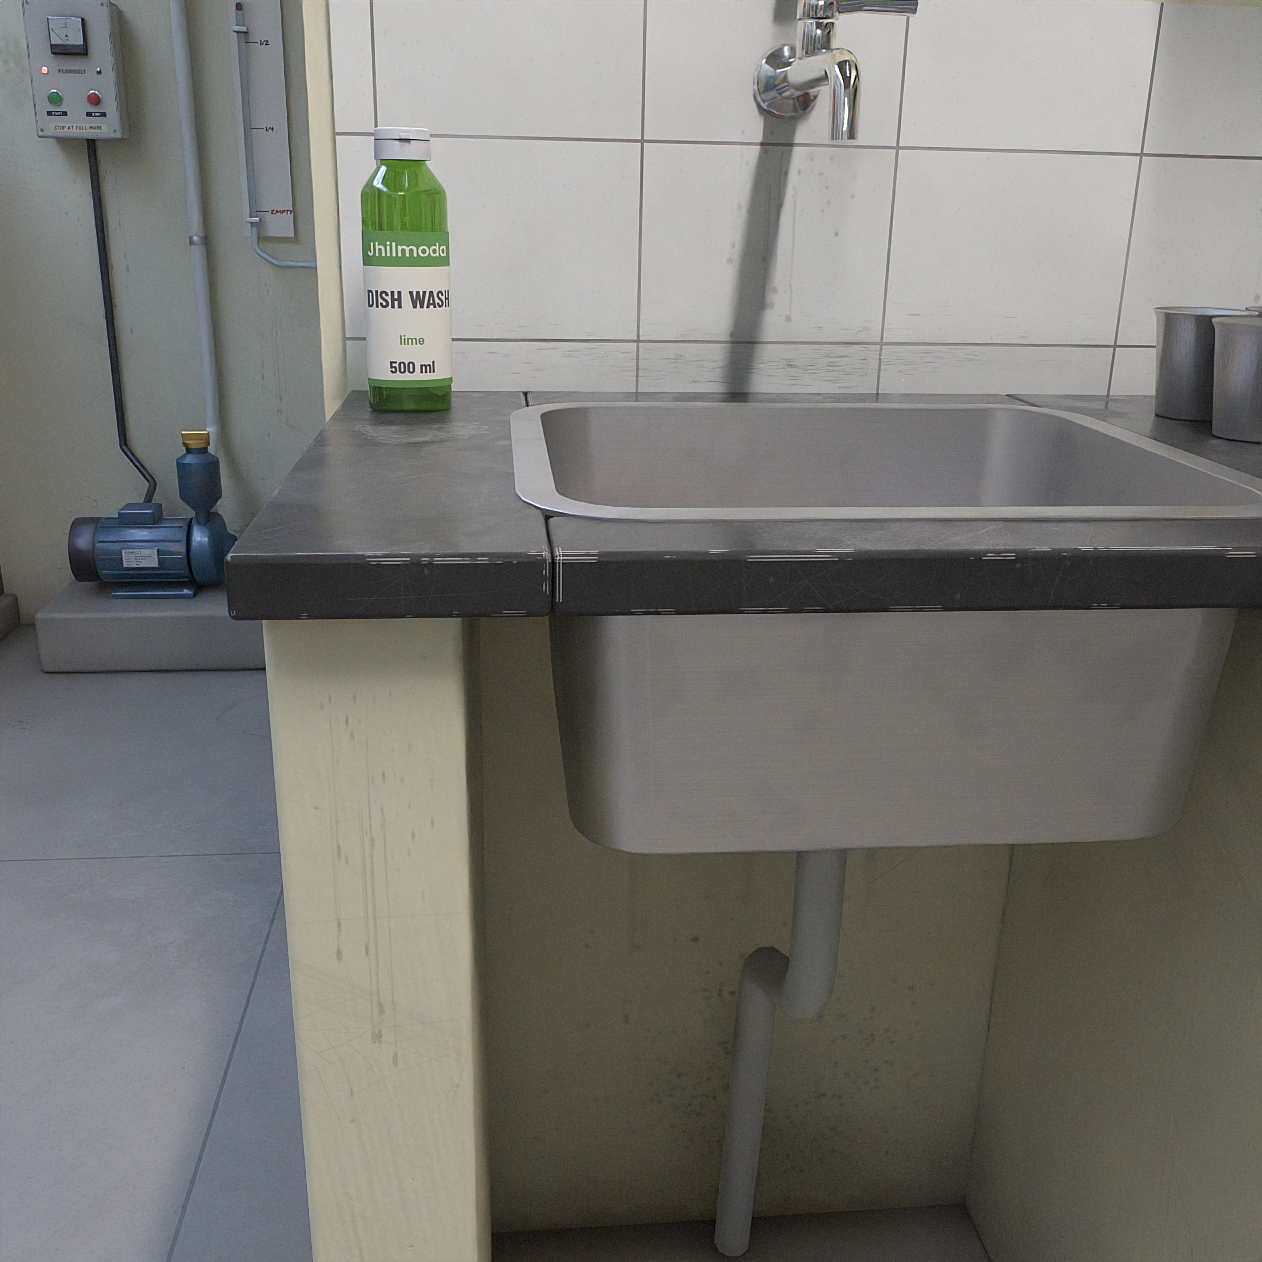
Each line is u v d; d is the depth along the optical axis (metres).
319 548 0.543
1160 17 0.962
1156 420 0.928
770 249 0.989
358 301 0.971
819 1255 1.265
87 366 2.895
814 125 0.963
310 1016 0.628
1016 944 1.186
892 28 0.946
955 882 1.205
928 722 0.678
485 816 1.132
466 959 0.628
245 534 0.564
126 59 2.700
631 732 0.664
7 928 1.799
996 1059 1.237
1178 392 0.926
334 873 0.604
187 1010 1.626
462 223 0.960
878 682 0.665
